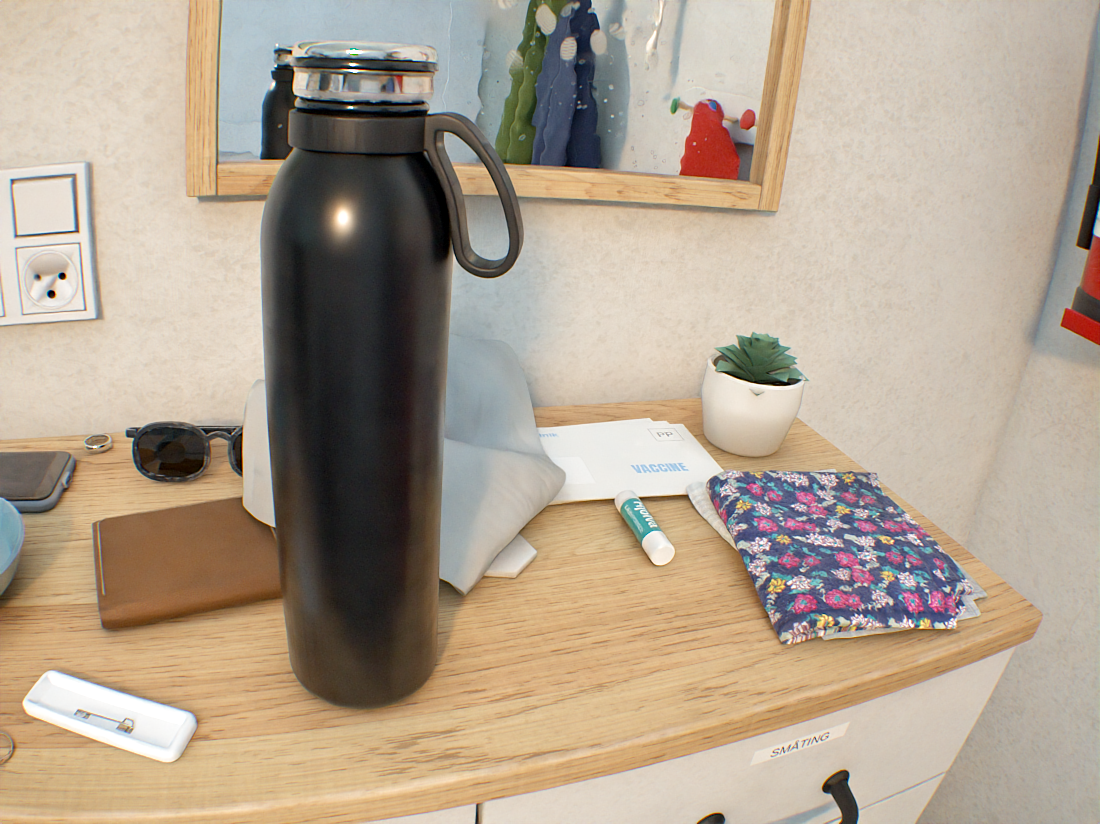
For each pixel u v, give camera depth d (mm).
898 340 828
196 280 554
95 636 366
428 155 269
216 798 293
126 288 536
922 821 1114
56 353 535
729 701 384
